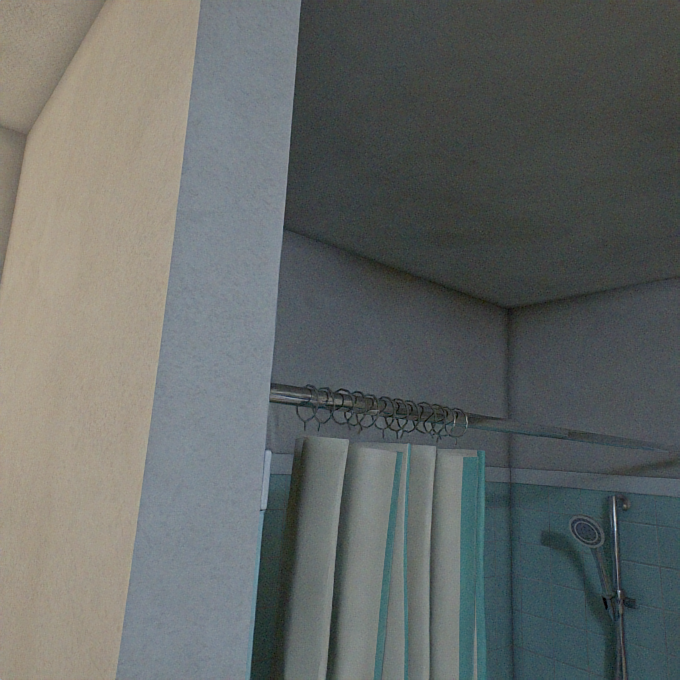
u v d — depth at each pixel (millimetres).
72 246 691
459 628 774
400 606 706
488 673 1792
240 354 470
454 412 905
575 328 1912
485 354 2003
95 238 619
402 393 1709
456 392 1874
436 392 1810
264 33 530
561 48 811
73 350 607
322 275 1563
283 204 519
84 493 497
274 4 542
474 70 863
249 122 506
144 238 497
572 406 1872
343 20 781
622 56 822
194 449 434
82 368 570
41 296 775
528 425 1030
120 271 532
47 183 882
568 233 1427
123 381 474
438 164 1133
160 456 417
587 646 1709
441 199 1281
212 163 476
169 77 519
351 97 941
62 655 463
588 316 1885
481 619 808
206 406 445
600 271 1681
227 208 480
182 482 425
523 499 1943
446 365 1858
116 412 473
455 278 1814
